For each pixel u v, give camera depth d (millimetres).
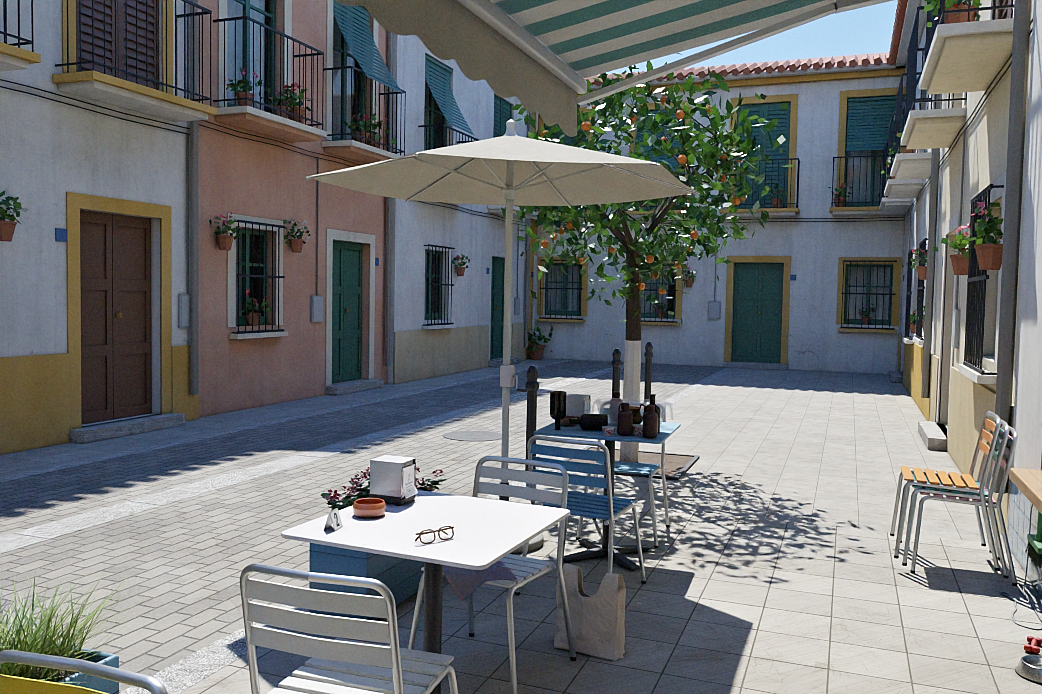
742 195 6489
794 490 6653
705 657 3522
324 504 5948
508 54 2850
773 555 4946
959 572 4697
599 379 15301
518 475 3539
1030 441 4711
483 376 15434
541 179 5612
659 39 3201
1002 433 4640
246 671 3312
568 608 3605
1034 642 3678
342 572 3743
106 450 7758
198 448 7950
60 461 7232
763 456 8072
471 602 3645
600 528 5451
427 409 10918
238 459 7470
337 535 2589
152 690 1475
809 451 8386
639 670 3386
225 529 5282
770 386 14612
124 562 4611
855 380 16018
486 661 3445
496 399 12073
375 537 2576
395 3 2146
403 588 4011
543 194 5853
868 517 5864
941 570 4726
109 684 2412
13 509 5660
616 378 9249
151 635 3648
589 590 4297
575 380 15022
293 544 4996
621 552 4877
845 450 8480
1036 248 4747
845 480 7060
